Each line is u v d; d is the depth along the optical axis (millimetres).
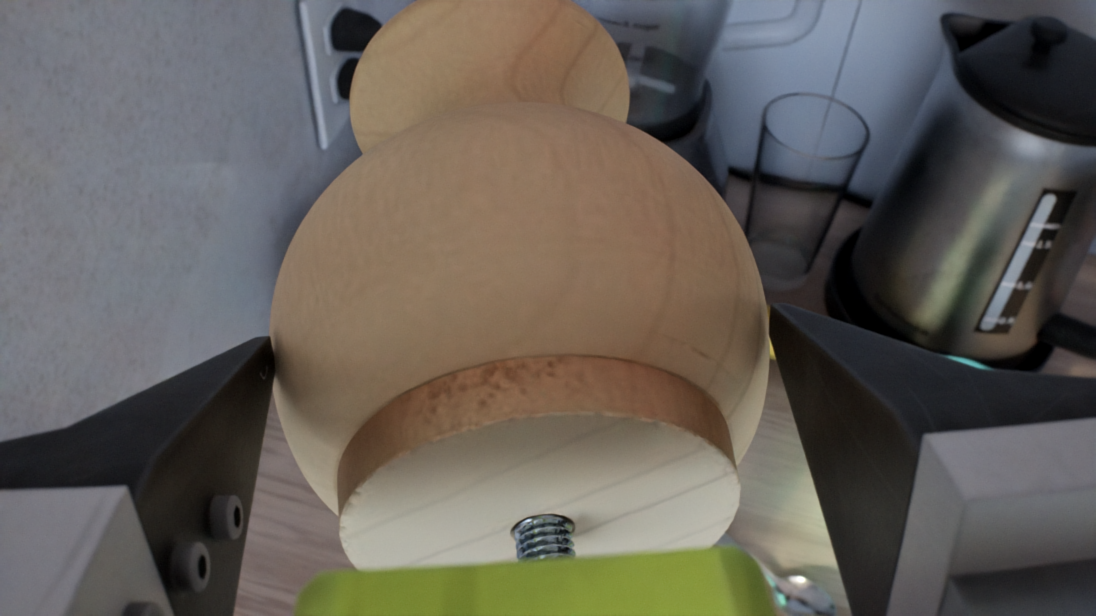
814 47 721
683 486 149
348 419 145
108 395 475
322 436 150
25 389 409
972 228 576
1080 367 687
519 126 152
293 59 584
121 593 94
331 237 150
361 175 155
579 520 154
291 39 575
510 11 204
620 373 137
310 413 149
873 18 689
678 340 142
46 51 371
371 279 142
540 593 66
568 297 136
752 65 749
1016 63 541
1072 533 92
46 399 426
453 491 143
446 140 151
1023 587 91
